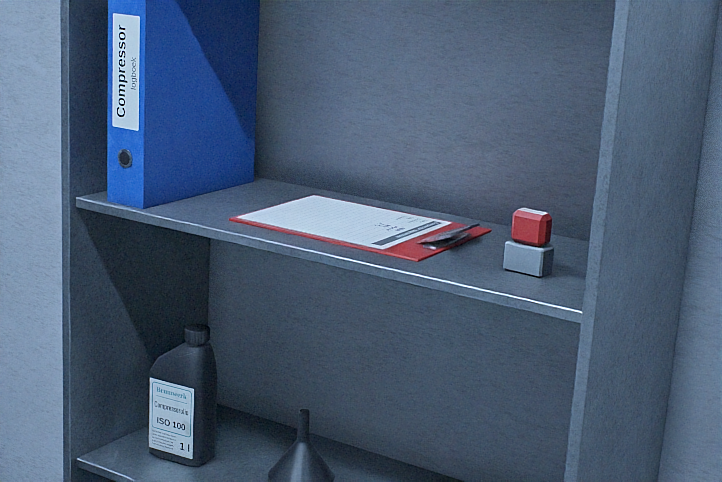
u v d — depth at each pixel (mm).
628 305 1603
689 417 1853
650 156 1567
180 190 1970
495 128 1933
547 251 1653
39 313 2576
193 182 1994
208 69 1973
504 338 1996
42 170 2491
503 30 1894
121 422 2154
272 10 2116
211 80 1985
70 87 1901
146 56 1843
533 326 1964
